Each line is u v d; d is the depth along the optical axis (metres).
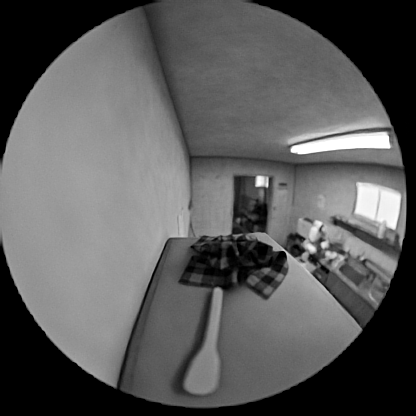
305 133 0.653
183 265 0.285
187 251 0.349
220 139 1.172
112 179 0.133
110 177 0.129
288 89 0.275
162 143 0.374
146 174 0.256
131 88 0.126
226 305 0.165
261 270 0.242
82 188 0.080
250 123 0.723
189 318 0.139
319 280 1.012
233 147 1.496
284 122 0.594
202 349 0.078
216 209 2.447
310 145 0.763
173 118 0.526
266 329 0.099
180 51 0.162
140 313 0.143
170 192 0.522
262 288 0.190
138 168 0.214
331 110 0.248
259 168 2.320
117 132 0.129
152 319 0.127
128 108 0.140
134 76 0.117
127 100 0.129
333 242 1.228
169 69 0.242
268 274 0.224
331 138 0.491
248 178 5.325
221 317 0.140
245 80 0.299
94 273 0.080
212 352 0.073
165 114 0.372
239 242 0.333
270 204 2.549
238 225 4.849
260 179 4.360
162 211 0.388
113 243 0.128
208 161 2.245
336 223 1.216
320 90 0.177
